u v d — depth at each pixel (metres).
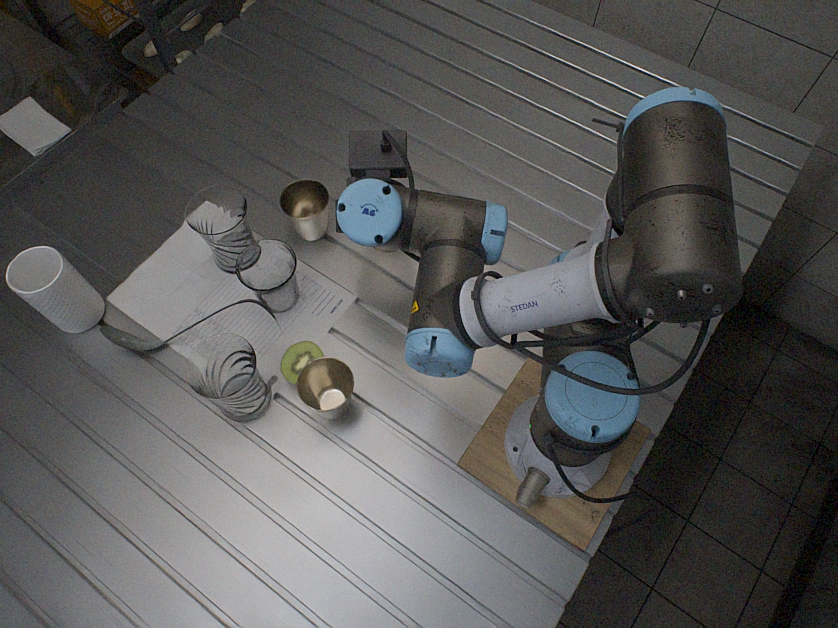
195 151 1.015
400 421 0.804
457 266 0.561
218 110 1.056
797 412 1.728
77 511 0.756
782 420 1.718
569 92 1.070
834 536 1.410
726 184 0.433
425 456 0.782
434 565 0.724
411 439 0.805
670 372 0.830
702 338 0.481
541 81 1.089
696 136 0.442
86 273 0.911
